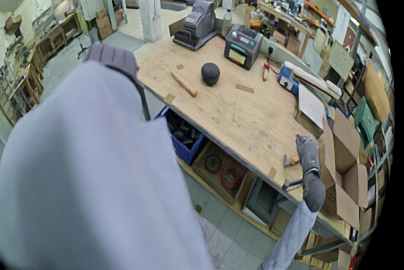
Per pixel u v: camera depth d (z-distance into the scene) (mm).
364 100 244
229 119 587
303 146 314
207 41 988
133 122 160
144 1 2331
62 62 3015
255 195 818
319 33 2909
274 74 775
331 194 247
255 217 798
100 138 67
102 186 52
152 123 169
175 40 947
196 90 689
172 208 112
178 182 130
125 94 158
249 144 515
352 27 1780
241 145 515
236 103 637
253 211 790
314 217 163
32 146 54
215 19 1021
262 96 661
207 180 990
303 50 2237
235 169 1076
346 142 282
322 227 288
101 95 96
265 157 477
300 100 546
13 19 1003
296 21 2068
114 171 60
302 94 571
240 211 887
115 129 86
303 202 200
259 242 899
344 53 362
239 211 888
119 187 56
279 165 450
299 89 585
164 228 75
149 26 2659
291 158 446
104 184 53
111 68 161
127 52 214
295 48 2457
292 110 603
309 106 522
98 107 82
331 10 2679
